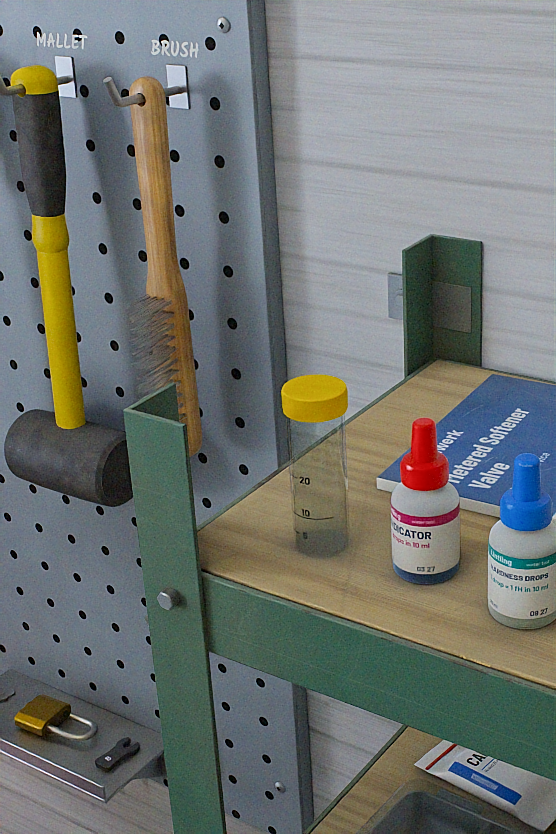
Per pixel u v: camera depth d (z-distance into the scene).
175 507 0.622
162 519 0.631
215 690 1.092
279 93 0.854
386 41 0.795
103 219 0.959
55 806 1.344
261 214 0.875
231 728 1.099
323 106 0.839
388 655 0.584
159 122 0.847
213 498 1.005
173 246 0.887
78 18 0.900
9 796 1.389
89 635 1.163
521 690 0.548
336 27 0.811
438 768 0.879
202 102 0.867
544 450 0.715
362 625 0.592
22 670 1.246
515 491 0.562
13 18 0.935
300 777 1.077
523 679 0.550
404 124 0.810
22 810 1.384
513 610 0.575
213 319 0.935
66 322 0.962
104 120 0.922
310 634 0.608
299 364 0.932
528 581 0.567
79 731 1.167
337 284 0.886
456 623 0.587
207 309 0.935
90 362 1.026
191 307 0.943
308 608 0.606
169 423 0.603
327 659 0.608
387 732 1.024
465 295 0.827
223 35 0.837
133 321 0.900
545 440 0.726
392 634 0.585
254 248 0.889
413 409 0.787
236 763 1.114
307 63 0.833
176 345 0.911
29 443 1.002
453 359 0.852
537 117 0.758
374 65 0.806
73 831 1.342
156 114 0.845
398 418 0.777
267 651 0.629
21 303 1.046
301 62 0.835
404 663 0.581
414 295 0.822
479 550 0.641
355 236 0.863
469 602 0.601
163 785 1.221
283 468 0.731
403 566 0.615
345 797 0.869
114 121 0.917
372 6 0.792
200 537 0.667
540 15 0.734
